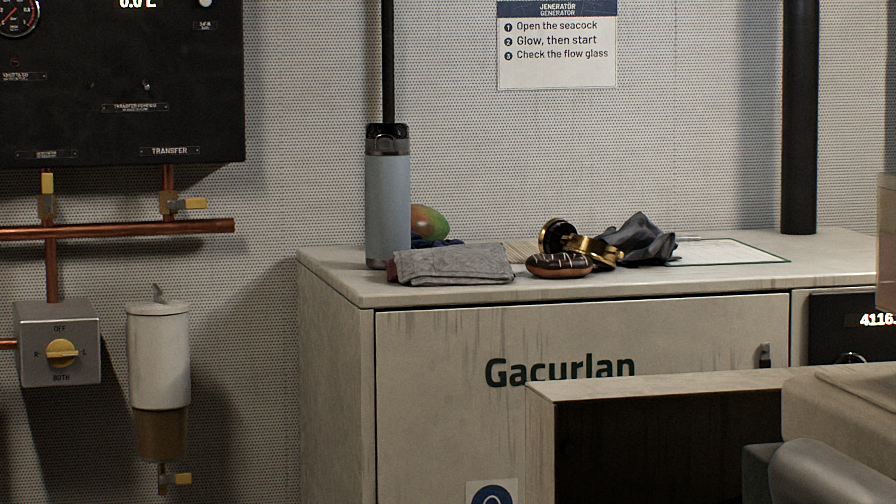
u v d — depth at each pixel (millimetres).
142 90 3962
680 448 2582
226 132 4008
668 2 4273
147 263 4094
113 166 4056
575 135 4262
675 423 2576
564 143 4258
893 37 4395
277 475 4205
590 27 4239
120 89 3952
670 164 4316
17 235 3968
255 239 4137
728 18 4307
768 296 3728
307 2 4104
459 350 3609
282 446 4200
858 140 4405
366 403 3586
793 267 3828
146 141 3975
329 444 3874
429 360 3599
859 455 2169
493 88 4211
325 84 4132
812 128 4236
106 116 3952
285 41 4103
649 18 4268
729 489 2604
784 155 4256
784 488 2109
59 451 4099
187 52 3972
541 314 3635
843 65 4377
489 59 4202
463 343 3609
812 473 2048
